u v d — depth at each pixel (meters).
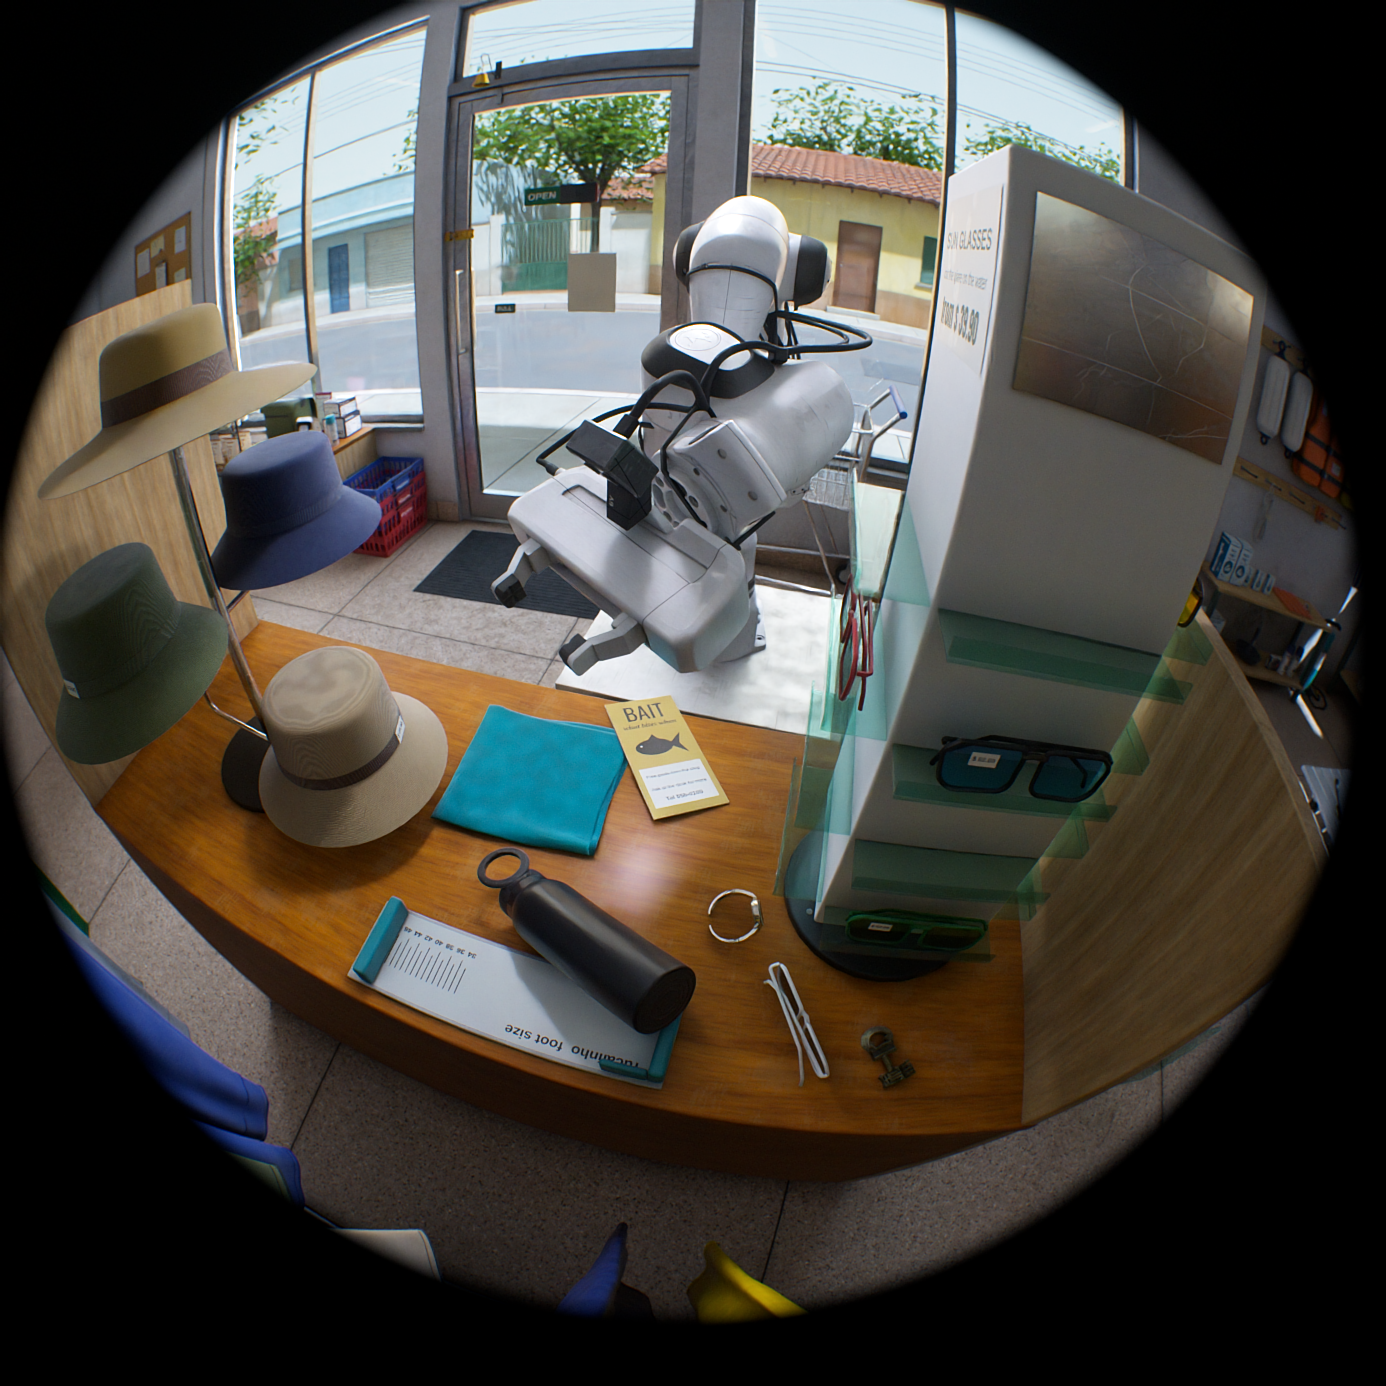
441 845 0.682
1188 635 0.391
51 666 0.514
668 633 0.372
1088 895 0.470
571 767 0.793
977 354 0.279
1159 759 0.408
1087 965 0.423
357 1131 0.830
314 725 0.583
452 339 2.462
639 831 0.724
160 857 0.575
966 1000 0.532
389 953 0.550
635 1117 0.532
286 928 0.550
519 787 0.760
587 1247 0.701
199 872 0.577
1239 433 0.225
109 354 0.341
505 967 0.559
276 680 0.632
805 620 1.222
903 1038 0.504
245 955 0.695
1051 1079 0.389
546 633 2.269
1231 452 0.234
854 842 0.479
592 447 0.363
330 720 0.591
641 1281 0.638
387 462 2.874
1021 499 0.296
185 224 2.121
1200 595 0.313
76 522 0.536
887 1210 0.755
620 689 1.038
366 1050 0.896
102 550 0.601
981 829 0.442
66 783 1.356
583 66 1.600
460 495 2.931
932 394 0.403
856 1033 0.514
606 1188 0.826
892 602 0.490
